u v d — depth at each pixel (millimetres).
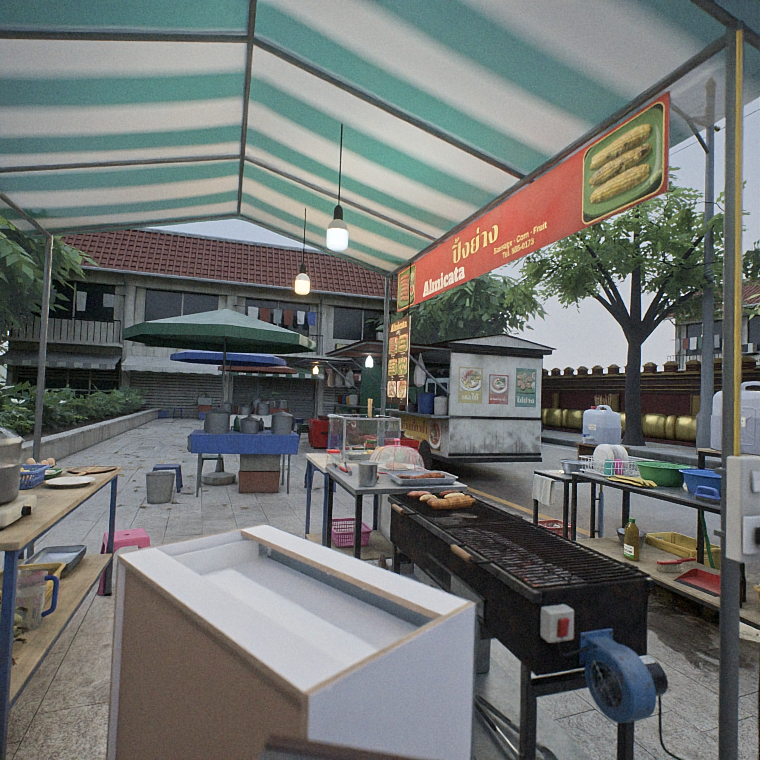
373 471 2234
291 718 730
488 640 1794
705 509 2587
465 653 972
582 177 1713
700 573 2878
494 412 7129
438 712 903
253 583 1309
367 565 1200
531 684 1162
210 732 893
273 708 763
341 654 969
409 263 3304
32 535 1561
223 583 1302
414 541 1854
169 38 1604
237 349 7594
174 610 1022
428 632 880
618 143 1558
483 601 1338
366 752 509
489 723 1491
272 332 5615
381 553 3077
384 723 791
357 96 1817
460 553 1345
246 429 5730
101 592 2819
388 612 1159
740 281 1127
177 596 983
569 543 1483
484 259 2354
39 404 2985
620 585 1200
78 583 2376
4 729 1457
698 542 3159
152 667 1083
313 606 1181
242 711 823
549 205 1886
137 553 1227
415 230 2847
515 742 1432
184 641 983
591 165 1672
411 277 3300
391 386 3542
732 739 1110
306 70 1756
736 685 1115
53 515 1765
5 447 1611
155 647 1078
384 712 791
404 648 829
